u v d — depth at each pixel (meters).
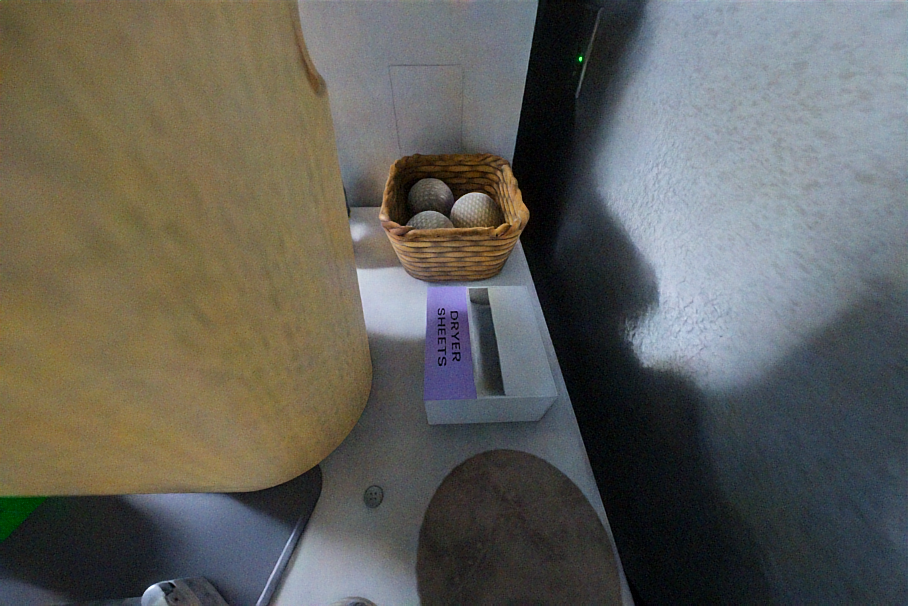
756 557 0.232
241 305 0.095
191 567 0.196
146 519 0.213
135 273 0.067
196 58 0.059
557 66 0.597
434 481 0.231
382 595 0.188
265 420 0.141
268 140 0.082
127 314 0.070
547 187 0.671
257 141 0.078
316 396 0.169
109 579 0.192
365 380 0.250
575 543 0.127
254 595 0.187
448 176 0.438
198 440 0.118
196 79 0.060
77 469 0.095
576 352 0.544
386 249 0.424
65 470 0.093
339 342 0.170
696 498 0.288
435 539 0.128
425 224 0.335
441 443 0.249
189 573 0.194
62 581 0.191
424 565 0.122
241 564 0.197
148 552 0.201
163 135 0.059
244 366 0.110
